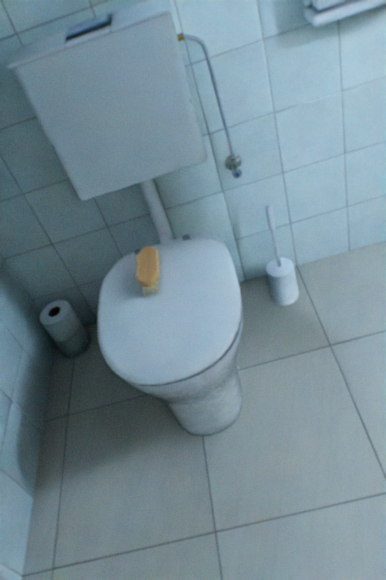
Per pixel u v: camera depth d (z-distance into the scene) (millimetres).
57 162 1398
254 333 1596
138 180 1305
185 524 1218
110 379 1631
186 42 1220
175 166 1289
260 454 1293
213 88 1304
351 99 1365
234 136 1402
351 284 1628
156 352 1048
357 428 1269
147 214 1550
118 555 1211
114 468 1387
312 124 1403
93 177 1284
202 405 1237
